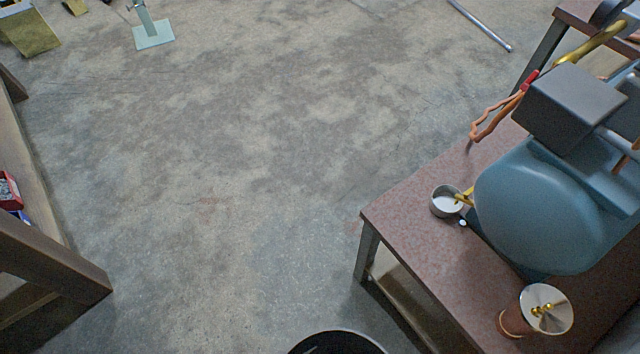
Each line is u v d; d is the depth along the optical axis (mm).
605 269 805
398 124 1663
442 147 1594
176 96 1774
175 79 1833
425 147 1596
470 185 919
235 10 2112
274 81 1814
